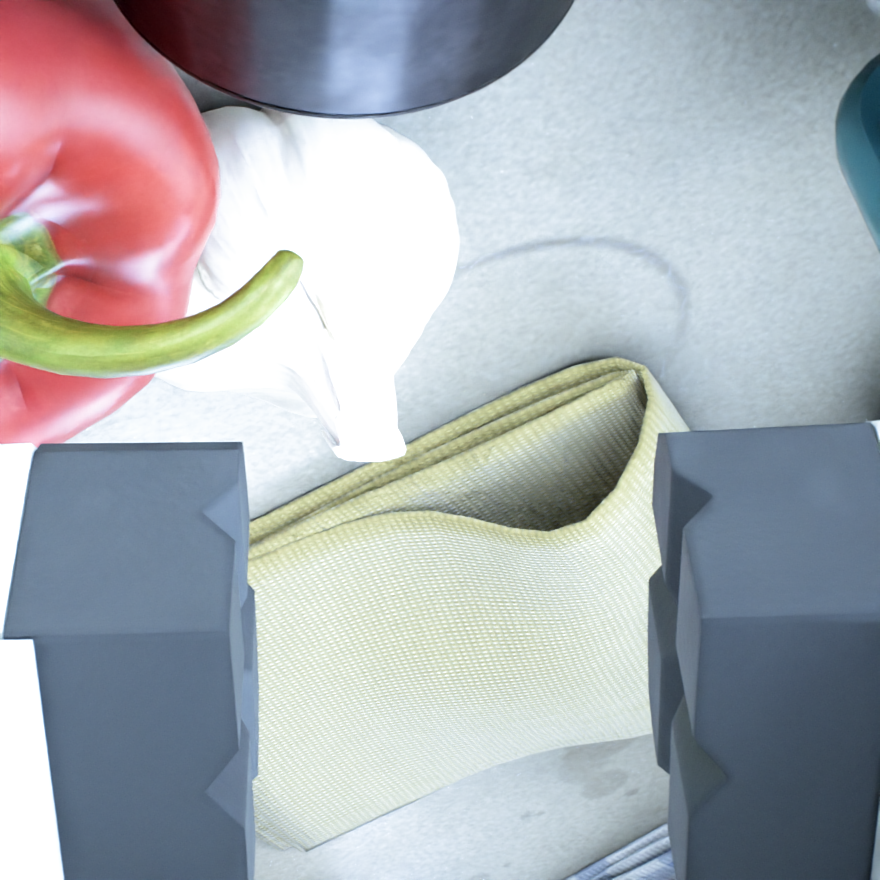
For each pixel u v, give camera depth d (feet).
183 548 0.367
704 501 0.375
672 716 0.403
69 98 1.031
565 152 1.458
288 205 1.260
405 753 1.946
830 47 1.454
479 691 1.835
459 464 1.633
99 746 0.362
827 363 1.729
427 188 1.309
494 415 1.647
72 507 0.376
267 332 1.290
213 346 1.050
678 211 1.537
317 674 1.809
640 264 1.569
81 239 1.092
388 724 1.889
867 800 0.367
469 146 1.427
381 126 1.303
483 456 1.632
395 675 1.822
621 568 1.674
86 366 1.054
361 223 1.273
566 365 1.634
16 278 1.084
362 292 1.285
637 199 1.515
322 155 1.266
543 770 2.109
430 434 1.646
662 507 0.393
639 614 1.755
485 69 1.045
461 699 1.848
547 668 1.802
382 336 1.305
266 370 1.308
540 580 1.692
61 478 0.382
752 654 0.353
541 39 1.065
